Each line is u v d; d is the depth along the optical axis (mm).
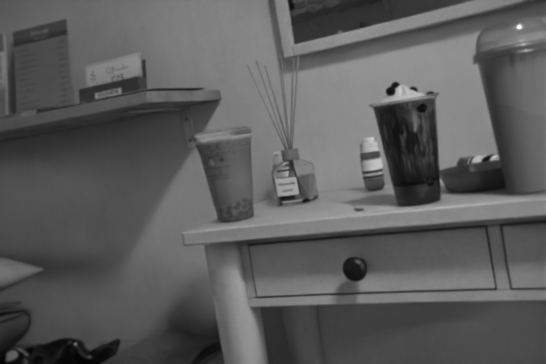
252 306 983
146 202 1415
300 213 959
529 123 769
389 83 1151
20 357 1238
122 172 1432
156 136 1381
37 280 1581
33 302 1595
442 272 849
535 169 777
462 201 819
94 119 1276
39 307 1589
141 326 1464
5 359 1256
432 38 1110
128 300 1471
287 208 1048
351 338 1247
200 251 1371
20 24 1497
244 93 1277
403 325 1199
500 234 814
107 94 1317
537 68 761
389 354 1218
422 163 833
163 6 1331
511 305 1113
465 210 789
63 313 1559
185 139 1351
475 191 881
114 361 1182
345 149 1202
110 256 1477
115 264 1474
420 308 1181
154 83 1365
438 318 1169
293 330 1192
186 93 1184
